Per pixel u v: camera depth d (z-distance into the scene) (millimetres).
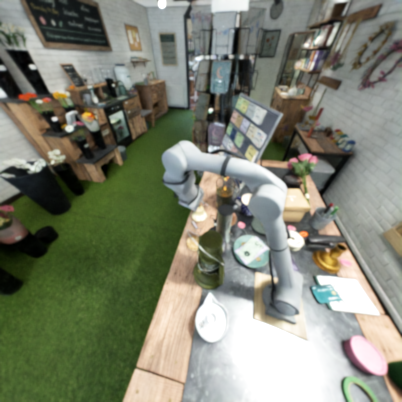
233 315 546
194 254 711
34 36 2318
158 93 4780
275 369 461
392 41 1648
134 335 1209
